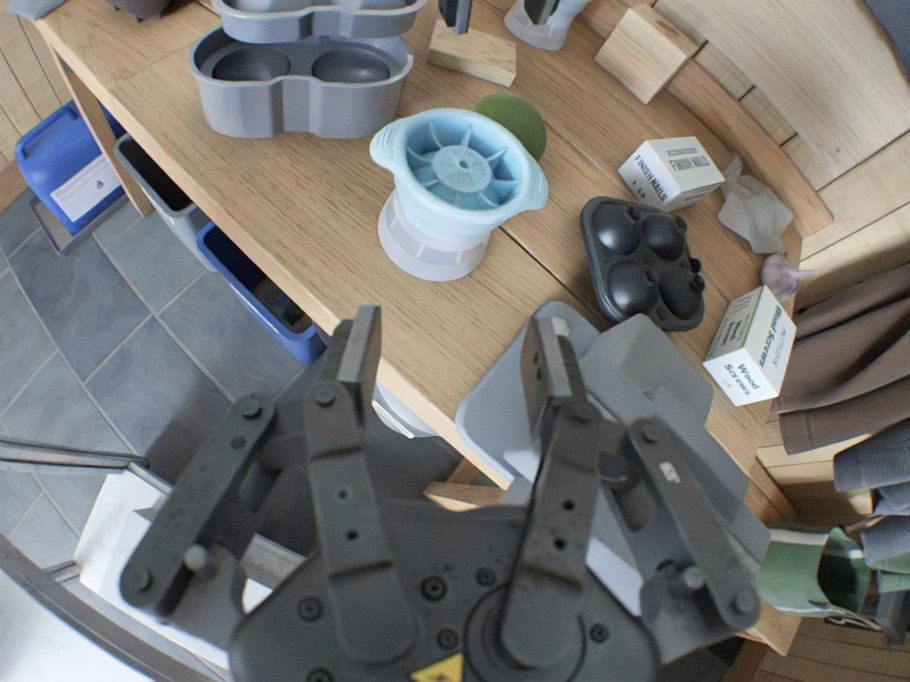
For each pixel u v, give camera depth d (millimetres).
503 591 71
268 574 808
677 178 332
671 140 351
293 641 60
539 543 73
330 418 97
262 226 265
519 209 225
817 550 629
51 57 747
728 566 73
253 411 94
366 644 55
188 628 62
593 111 405
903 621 629
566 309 296
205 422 1000
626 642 63
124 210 1078
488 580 72
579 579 67
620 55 417
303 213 276
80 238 989
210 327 1072
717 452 163
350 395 109
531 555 71
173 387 998
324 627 62
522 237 321
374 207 293
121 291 1017
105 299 995
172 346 1026
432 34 361
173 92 275
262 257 273
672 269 306
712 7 349
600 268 293
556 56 423
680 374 237
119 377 956
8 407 815
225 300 1105
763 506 870
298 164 286
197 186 261
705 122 476
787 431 475
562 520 76
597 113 406
